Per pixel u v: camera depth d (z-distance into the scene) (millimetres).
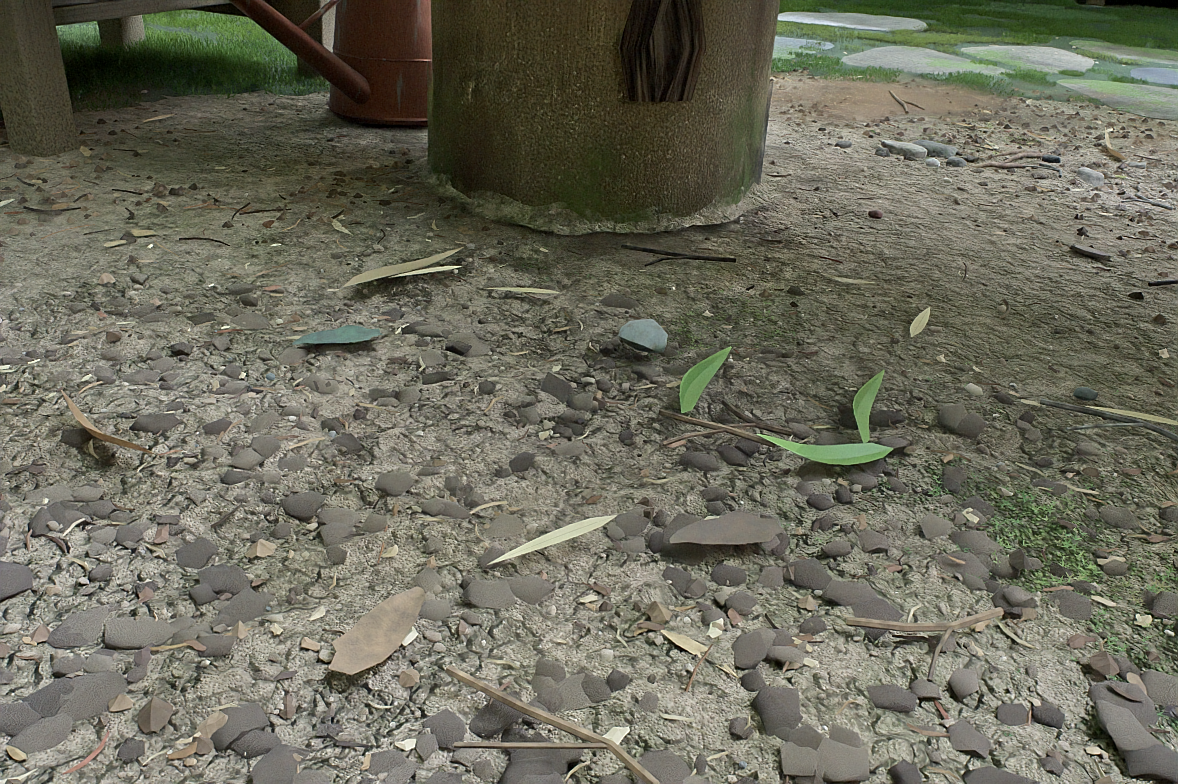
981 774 303
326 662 326
